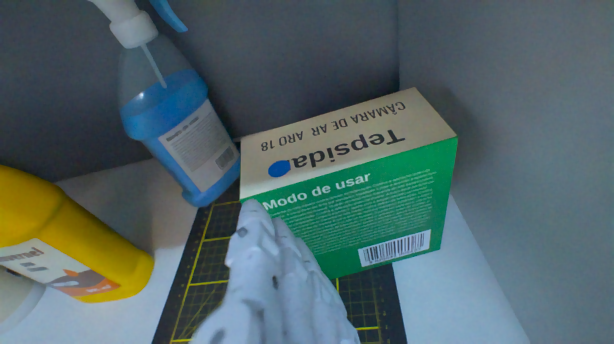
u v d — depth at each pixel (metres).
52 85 0.368
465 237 0.257
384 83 0.401
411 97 0.194
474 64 0.191
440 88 0.259
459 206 0.275
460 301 0.224
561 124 0.129
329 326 0.101
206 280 0.286
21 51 0.337
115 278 0.274
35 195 0.216
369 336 0.220
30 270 0.243
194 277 0.292
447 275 0.239
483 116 0.194
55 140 0.427
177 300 0.279
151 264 0.311
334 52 0.365
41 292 0.324
